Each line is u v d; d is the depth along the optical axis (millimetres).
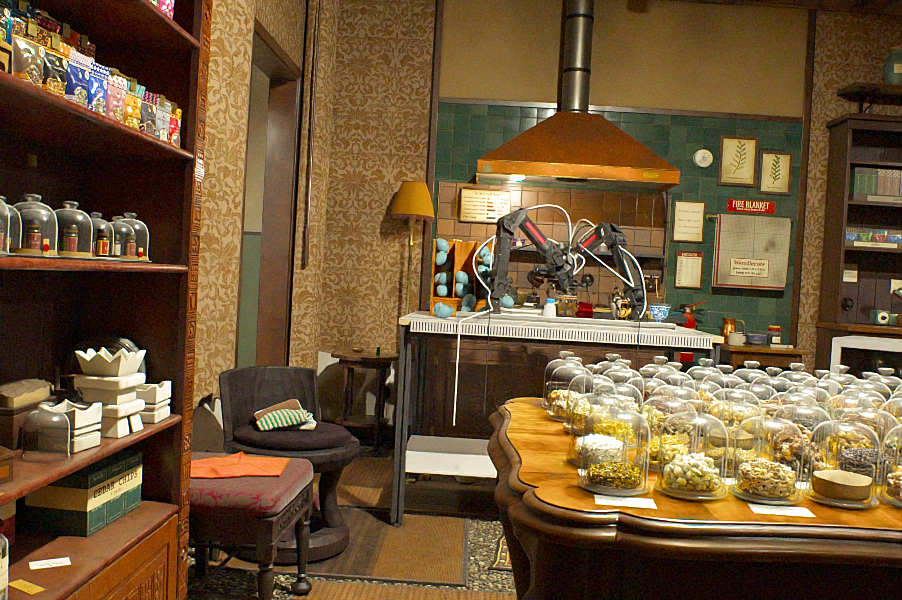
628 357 4338
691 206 4818
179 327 1985
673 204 4835
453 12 4839
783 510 980
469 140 4858
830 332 4637
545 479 1085
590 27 4625
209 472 2218
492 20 4834
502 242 3200
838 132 4662
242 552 2745
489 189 4830
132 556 1728
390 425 4930
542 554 986
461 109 4852
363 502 3542
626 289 3219
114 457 1890
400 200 4644
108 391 1693
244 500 2077
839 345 3755
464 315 3193
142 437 1753
